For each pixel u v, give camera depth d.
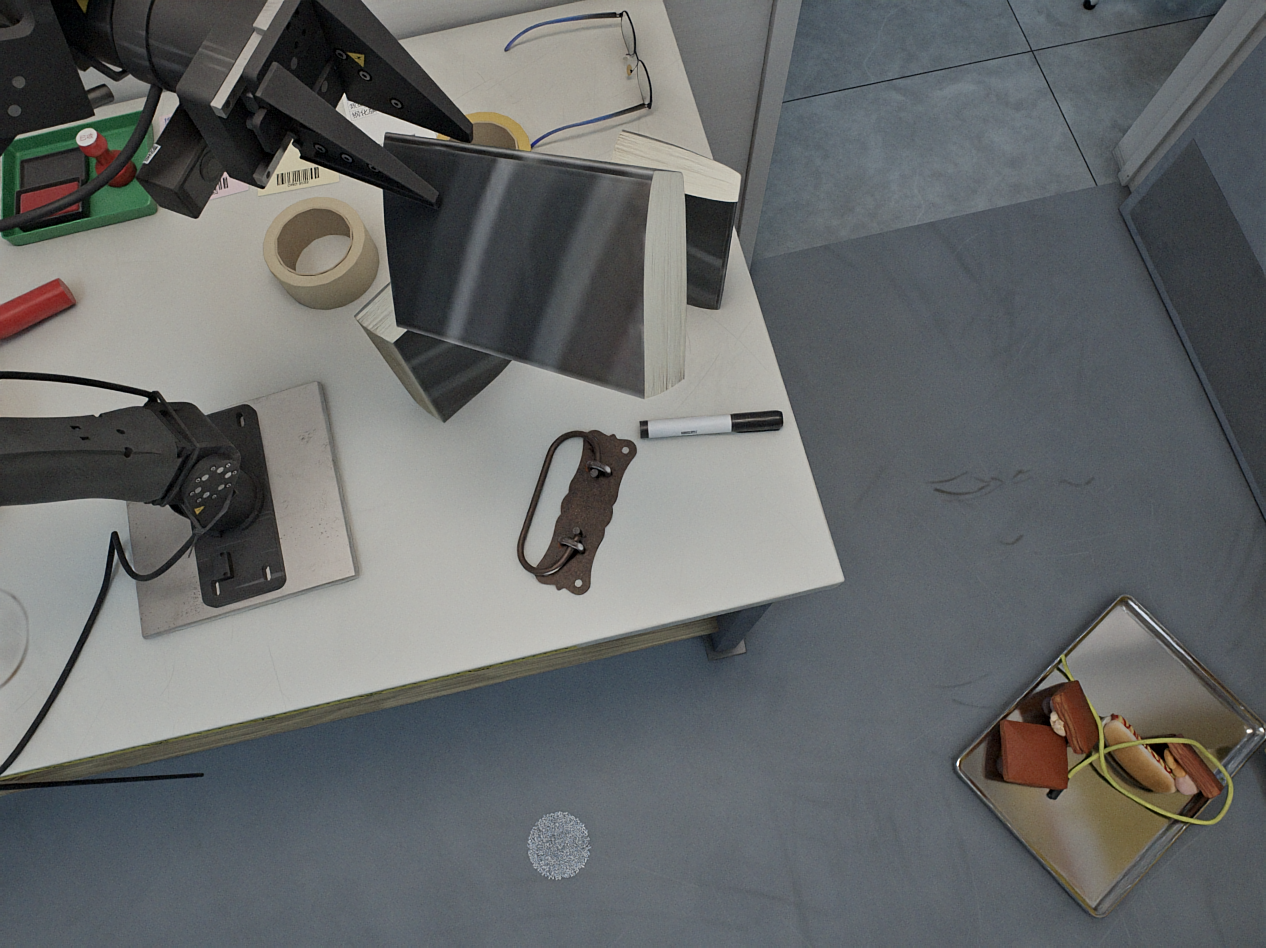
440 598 0.787
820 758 1.484
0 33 0.364
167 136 0.468
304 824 1.486
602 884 1.438
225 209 0.925
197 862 1.474
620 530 0.799
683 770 1.488
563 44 0.973
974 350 1.701
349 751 1.520
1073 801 1.444
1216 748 1.459
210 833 1.487
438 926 1.429
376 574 0.796
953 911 1.403
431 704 1.539
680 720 1.513
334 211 0.861
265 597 0.783
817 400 1.683
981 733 1.465
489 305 0.462
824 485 1.631
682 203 0.407
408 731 1.526
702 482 0.810
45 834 1.497
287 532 0.801
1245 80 1.387
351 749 1.521
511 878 1.447
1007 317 1.720
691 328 0.858
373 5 0.943
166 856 1.479
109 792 1.515
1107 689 1.496
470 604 0.784
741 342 0.851
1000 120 1.862
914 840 1.438
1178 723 1.474
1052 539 1.581
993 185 1.813
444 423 0.839
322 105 0.401
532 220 0.422
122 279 0.904
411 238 0.475
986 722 1.490
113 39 0.407
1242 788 1.439
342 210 0.861
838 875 1.427
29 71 0.379
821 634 1.547
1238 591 1.538
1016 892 1.407
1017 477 1.620
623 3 0.987
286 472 0.819
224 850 1.478
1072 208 1.789
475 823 1.475
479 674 1.386
